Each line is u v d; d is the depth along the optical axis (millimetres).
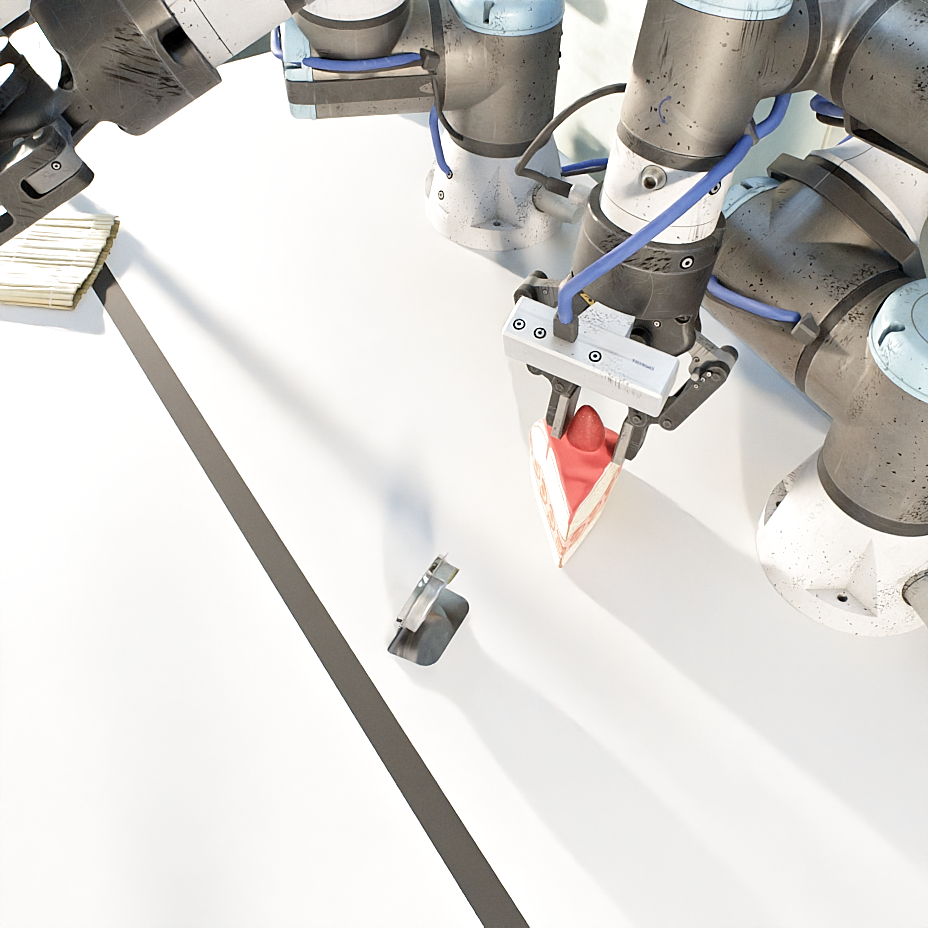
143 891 554
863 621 654
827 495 636
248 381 802
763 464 758
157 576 685
